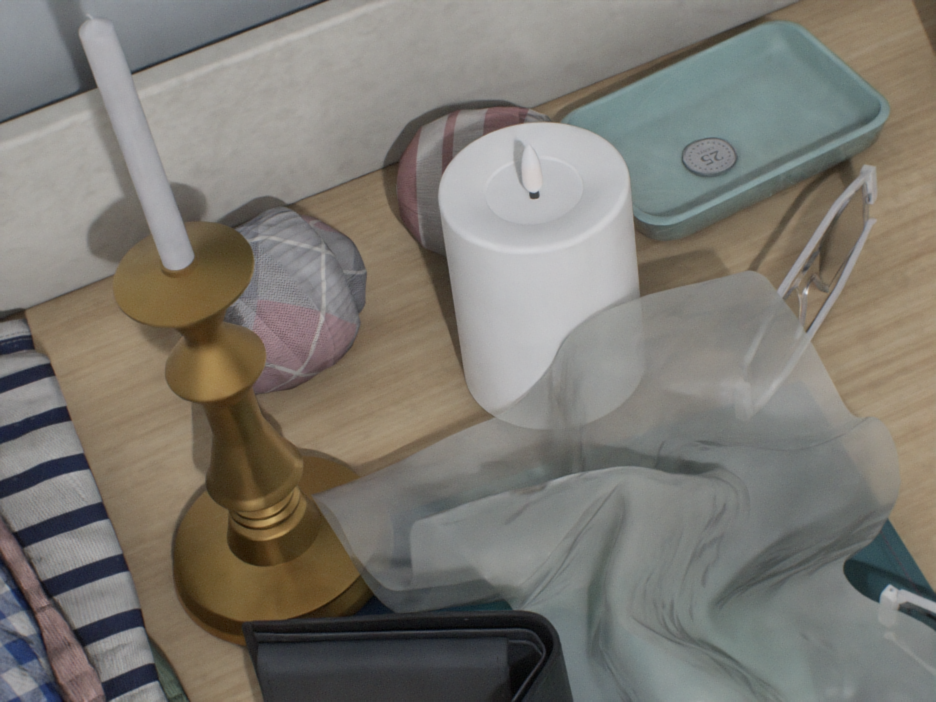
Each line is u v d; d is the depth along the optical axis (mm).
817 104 1155
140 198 860
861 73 1172
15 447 1007
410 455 1038
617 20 1167
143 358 1094
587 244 973
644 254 1105
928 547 976
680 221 1089
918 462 1006
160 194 857
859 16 1201
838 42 1189
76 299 1124
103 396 1080
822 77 1160
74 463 998
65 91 1105
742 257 1097
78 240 1109
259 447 946
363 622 855
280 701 865
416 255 1120
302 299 1039
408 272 1113
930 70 1168
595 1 1154
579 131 1012
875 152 1134
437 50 1131
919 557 973
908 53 1178
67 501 984
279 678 860
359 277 1066
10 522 980
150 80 1080
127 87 825
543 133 1014
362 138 1144
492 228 979
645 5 1169
